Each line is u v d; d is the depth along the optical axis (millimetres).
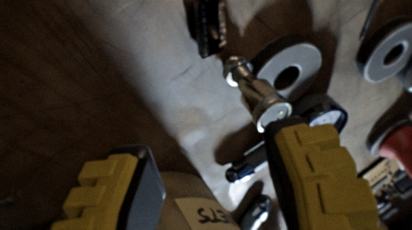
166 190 276
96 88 215
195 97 257
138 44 208
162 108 250
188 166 308
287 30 253
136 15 196
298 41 251
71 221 101
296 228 87
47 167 239
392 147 414
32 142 220
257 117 216
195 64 237
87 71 205
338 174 98
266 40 251
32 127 213
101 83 214
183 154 294
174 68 231
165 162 290
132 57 212
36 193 250
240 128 305
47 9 173
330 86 323
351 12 270
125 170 114
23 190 243
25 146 220
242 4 222
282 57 250
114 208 103
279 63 253
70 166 247
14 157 222
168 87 239
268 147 111
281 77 282
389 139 413
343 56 302
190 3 205
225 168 335
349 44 295
